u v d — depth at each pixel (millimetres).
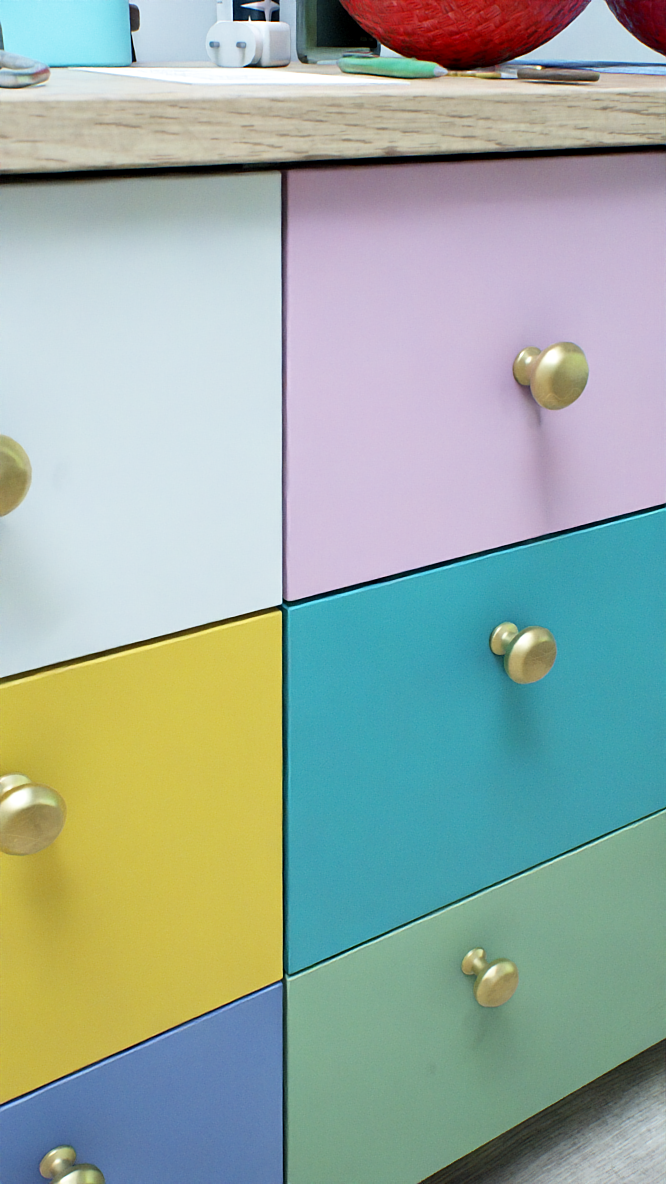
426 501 587
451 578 618
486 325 565
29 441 460
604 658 717
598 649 711
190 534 518
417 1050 769
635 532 687
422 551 599
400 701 633
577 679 711
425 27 738
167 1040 635
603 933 841
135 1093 637
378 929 698
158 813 570
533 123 520
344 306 516
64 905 560
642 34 849
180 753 563
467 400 577
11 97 398
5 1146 599
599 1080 1083
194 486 510
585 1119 1043
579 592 680
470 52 758
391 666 619
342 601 582
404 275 528
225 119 441
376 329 531
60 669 509
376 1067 751
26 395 453
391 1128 788
